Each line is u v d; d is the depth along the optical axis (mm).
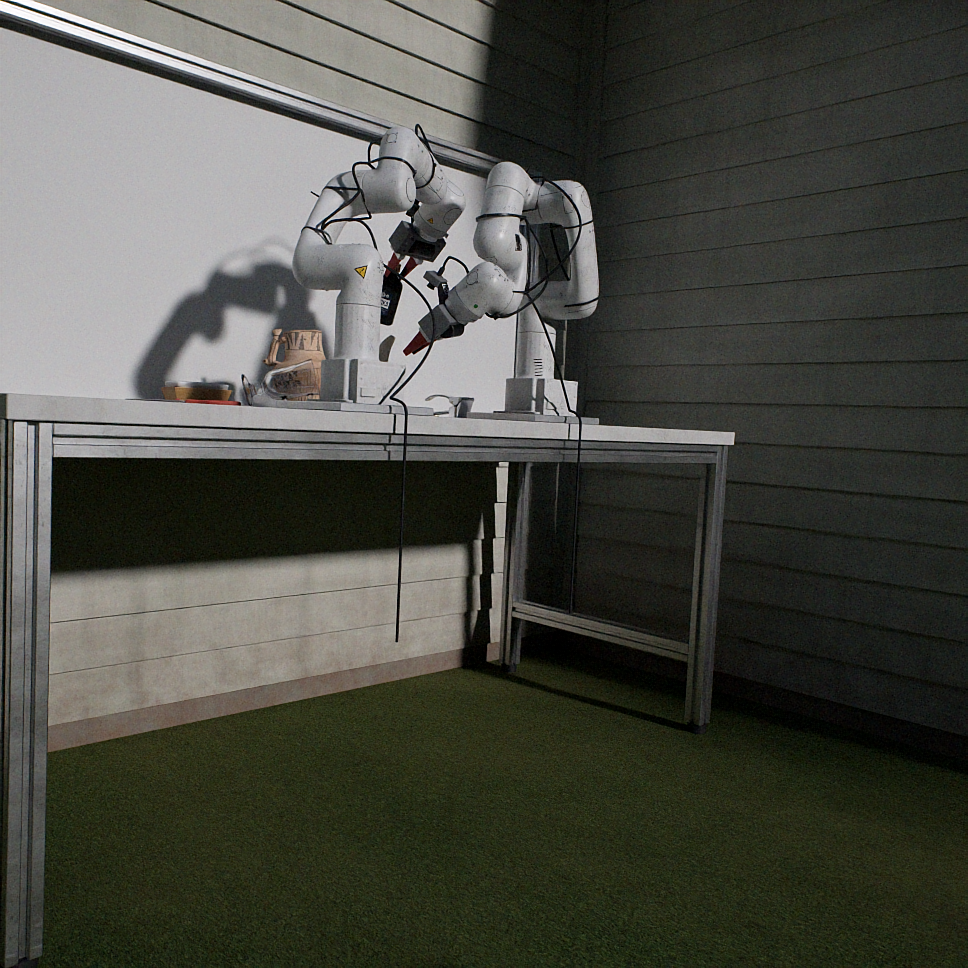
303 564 2447
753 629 2664
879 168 2386
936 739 2315
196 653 2257
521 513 2838
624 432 2013
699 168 2768
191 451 1330
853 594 2454
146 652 2157
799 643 2561
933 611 2308
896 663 2372
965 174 2245
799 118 2548
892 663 2379
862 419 2430
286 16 2278
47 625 1212
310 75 2338
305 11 2317
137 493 2113
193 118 2061
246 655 2351
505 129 2815
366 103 2460
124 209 1973
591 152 3058
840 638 2481
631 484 2975
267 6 2241
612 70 3002
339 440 1506
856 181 2427
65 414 1195
